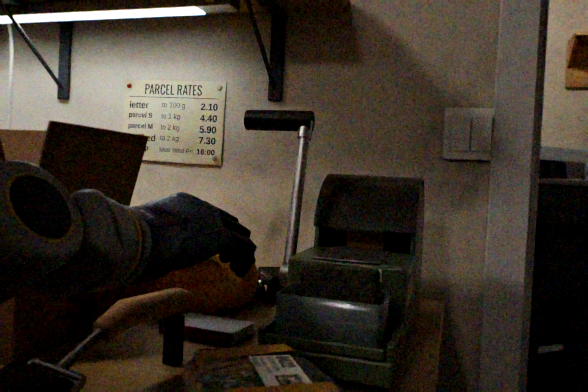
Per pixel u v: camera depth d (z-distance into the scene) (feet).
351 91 2.966
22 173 0.983
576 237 5.813
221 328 1.932
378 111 2.923
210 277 2.194
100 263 1.106
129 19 3.376
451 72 2.810
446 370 2.826
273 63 3.070
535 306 5.629
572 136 9.209
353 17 2.960
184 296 1.657
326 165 3.009
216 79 3.203
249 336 2.001
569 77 9.163
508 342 2.693
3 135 2.415
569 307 5.909
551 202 5.399
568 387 5.998
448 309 2.821
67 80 3.484
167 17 3.297
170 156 3.286
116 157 1.965
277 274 2.574
